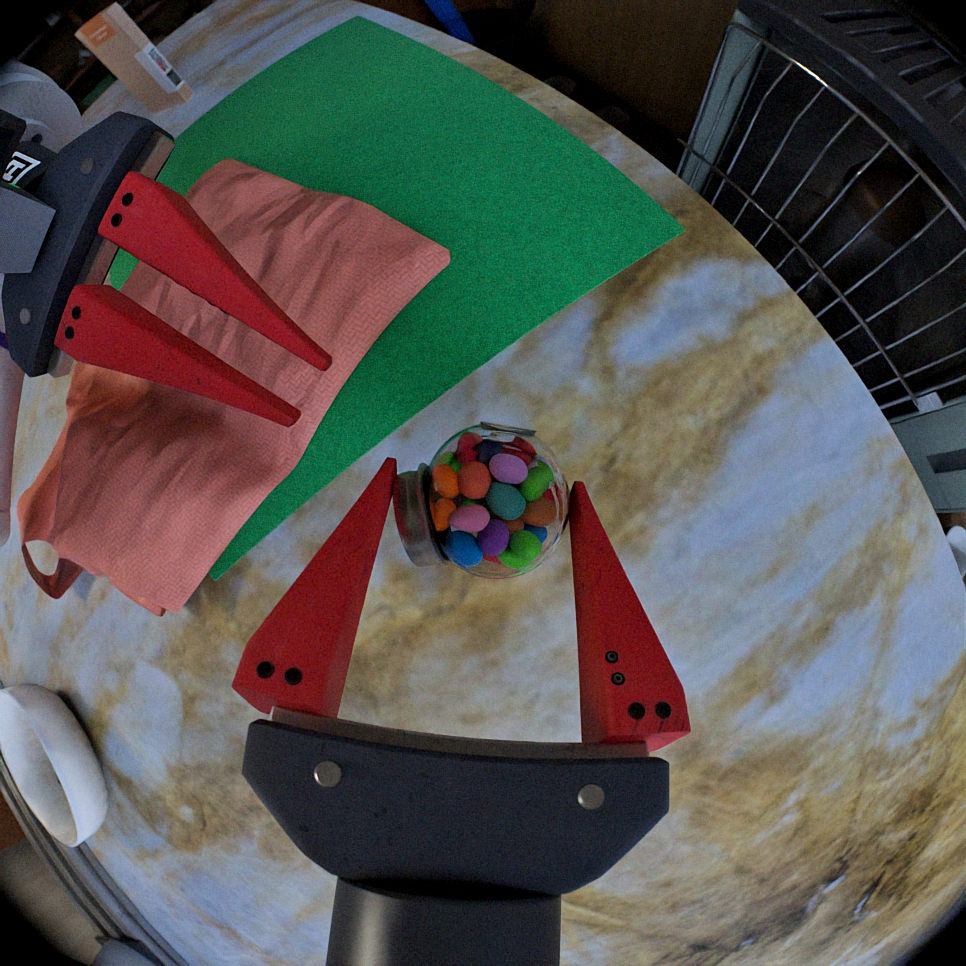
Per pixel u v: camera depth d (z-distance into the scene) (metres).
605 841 0.065
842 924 0.145
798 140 0.330
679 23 0.427
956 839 0.135
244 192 0.231
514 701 0.201
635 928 0.174
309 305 0.210
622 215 0.214
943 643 0.167
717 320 0.205
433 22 0.651
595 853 0.063
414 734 0.087
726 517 0.196
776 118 0.296
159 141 0.082
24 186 0.061
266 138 0.257
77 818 0.168
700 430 0.201
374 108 0.245
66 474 0.189
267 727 0.074
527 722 0.199
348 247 0.210
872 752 0.167
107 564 0.182
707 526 0.197
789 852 0.167
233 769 0.216
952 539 0.456
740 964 0.155
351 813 0.064
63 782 0.171
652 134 0.722
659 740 0.092
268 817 0.210
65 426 0.257
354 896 0.052
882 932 0.132
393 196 0.233
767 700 0.184
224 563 0.224
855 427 0.189
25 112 0.054
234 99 0.274
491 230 0.222
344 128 0.246
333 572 0.112
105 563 0.182
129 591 0.204
